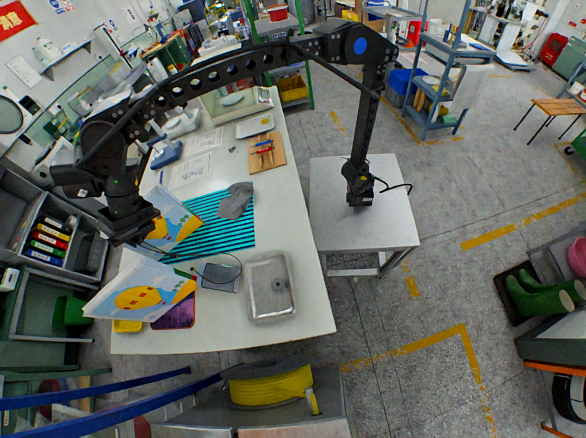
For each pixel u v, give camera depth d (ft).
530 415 2.029
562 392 1.700
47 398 1.004
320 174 2.717
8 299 2.220
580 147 3.880
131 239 1.021
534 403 2.111
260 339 1.417
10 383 1.364
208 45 4.856
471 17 8.468
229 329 1.477
